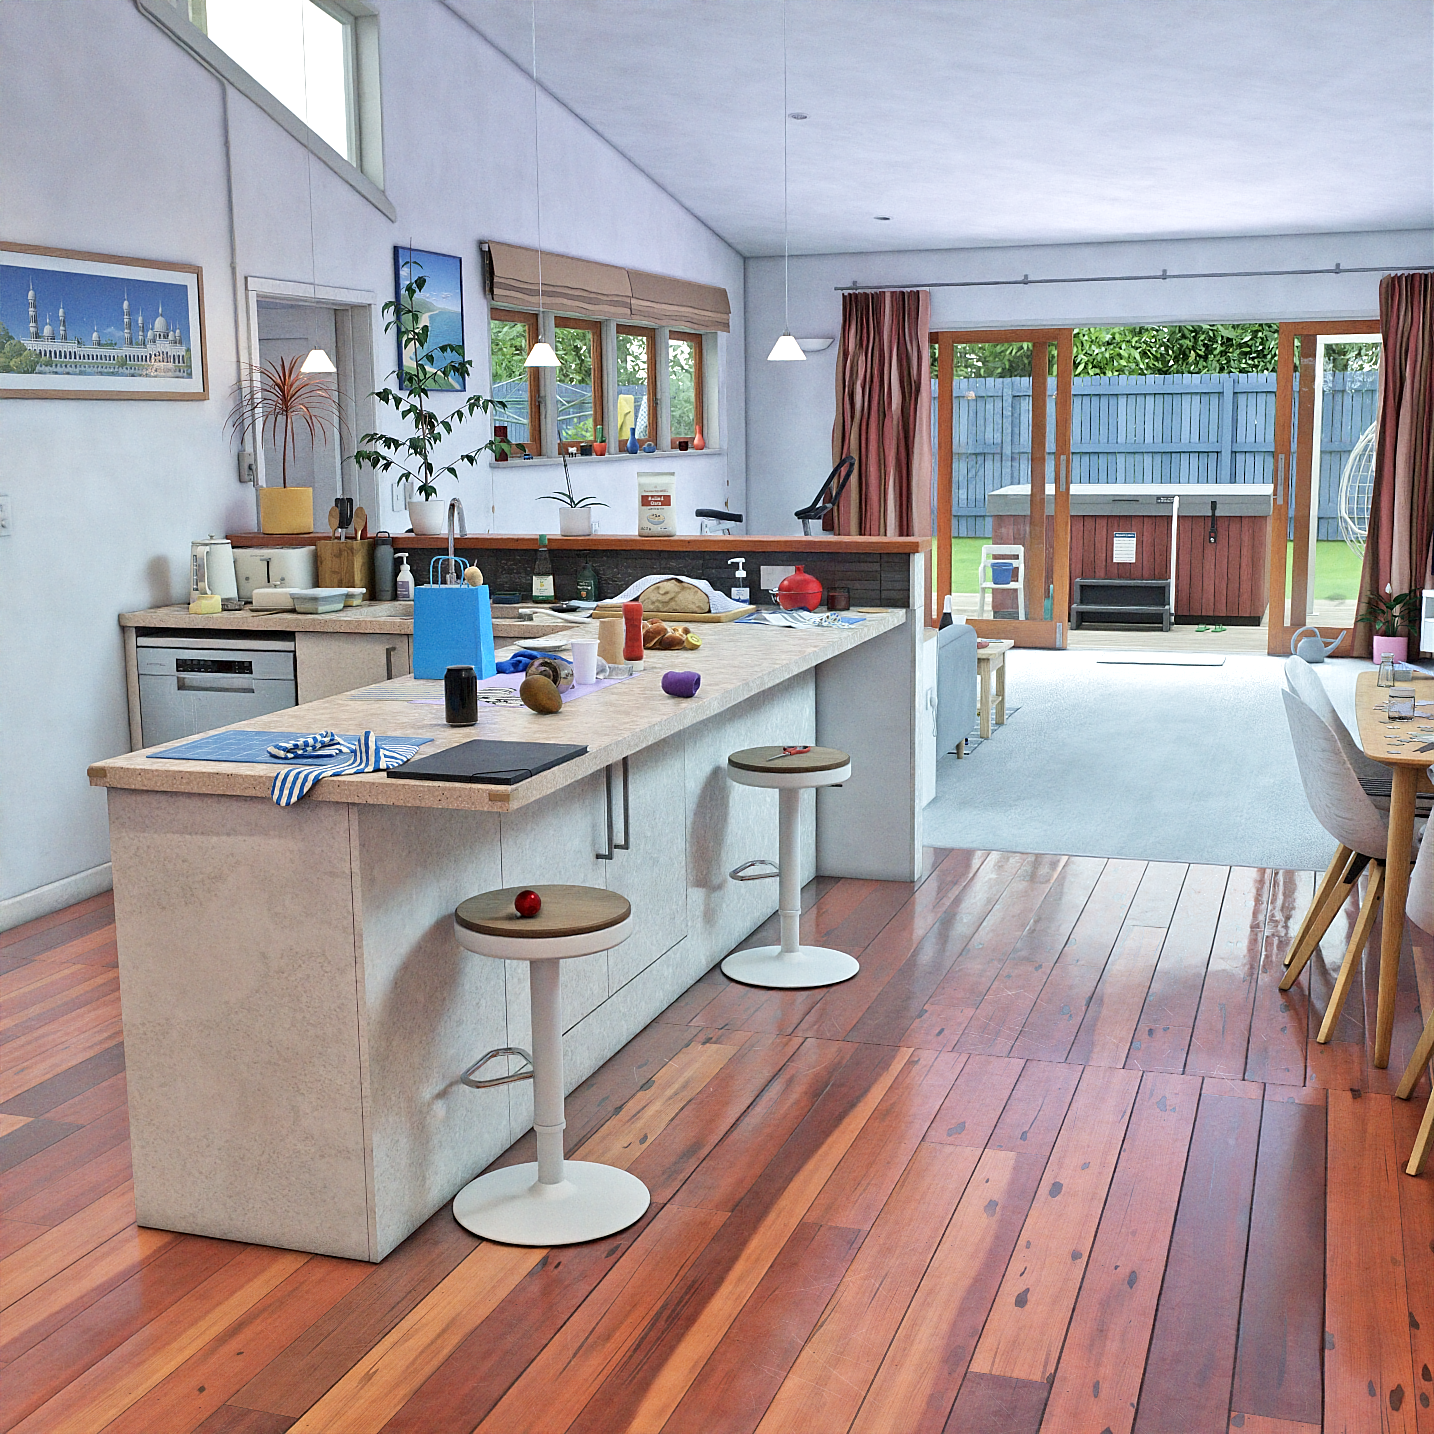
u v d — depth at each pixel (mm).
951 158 9831
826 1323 3053
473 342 8382
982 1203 3513
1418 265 10795
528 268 8773
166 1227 3434
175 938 3322
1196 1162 3691
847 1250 3321
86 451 5811
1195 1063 4257
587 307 9481
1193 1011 4629
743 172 10244
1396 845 4123
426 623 4328
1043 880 5963
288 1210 3336
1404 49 8012
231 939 3282
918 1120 3934
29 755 5612
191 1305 3142
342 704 3971
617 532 10169
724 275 11750
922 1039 4449
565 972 4061
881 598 5842
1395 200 10220
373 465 6361
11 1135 3912
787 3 7813
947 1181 3617
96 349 5814
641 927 4508
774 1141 3830
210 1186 3385
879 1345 2978
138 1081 3401
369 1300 3154
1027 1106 4006
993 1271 3231
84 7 5708
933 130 9385
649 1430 2734
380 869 3240
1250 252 11088
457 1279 3228
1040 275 11514
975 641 8000
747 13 7943
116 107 5879
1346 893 4631
